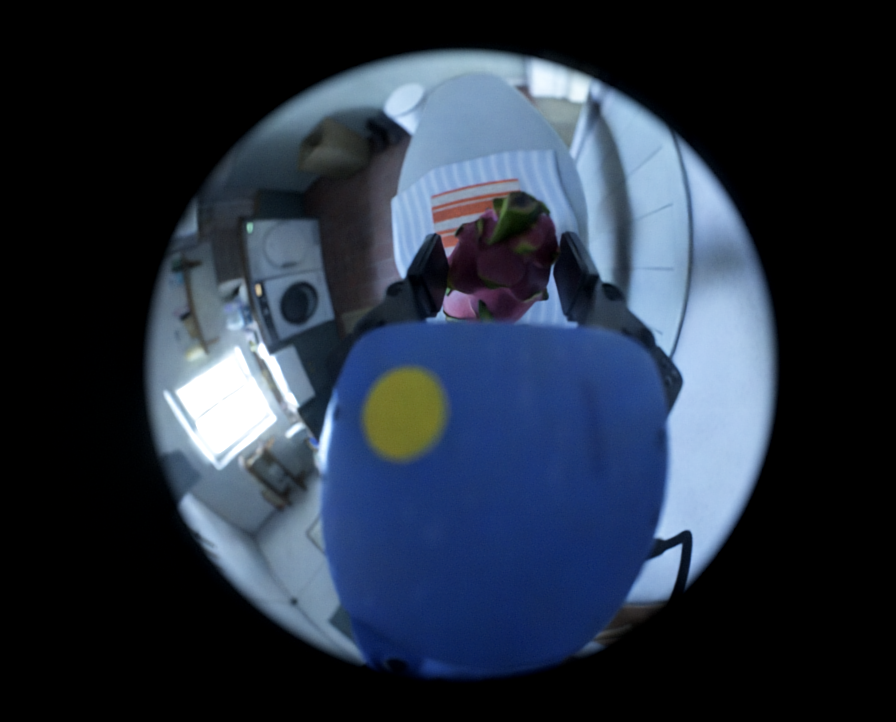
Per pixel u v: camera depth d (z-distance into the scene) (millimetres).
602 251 327
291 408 1379
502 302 97
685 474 82
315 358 1546
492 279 83
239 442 999
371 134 628
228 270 559
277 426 1448
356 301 1544
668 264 122
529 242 65
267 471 1207
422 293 75
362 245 1236
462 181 221
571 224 205
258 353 1224
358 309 1583
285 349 1196
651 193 97
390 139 643
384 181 894
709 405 73
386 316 62
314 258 1330
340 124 378
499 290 90
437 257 83
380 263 1272
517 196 51
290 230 945
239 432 1032
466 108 123
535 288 90
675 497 82
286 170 575
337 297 1611
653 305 174
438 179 228
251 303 813
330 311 1682
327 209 1123
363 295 1482
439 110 132
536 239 63
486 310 102
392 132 592
